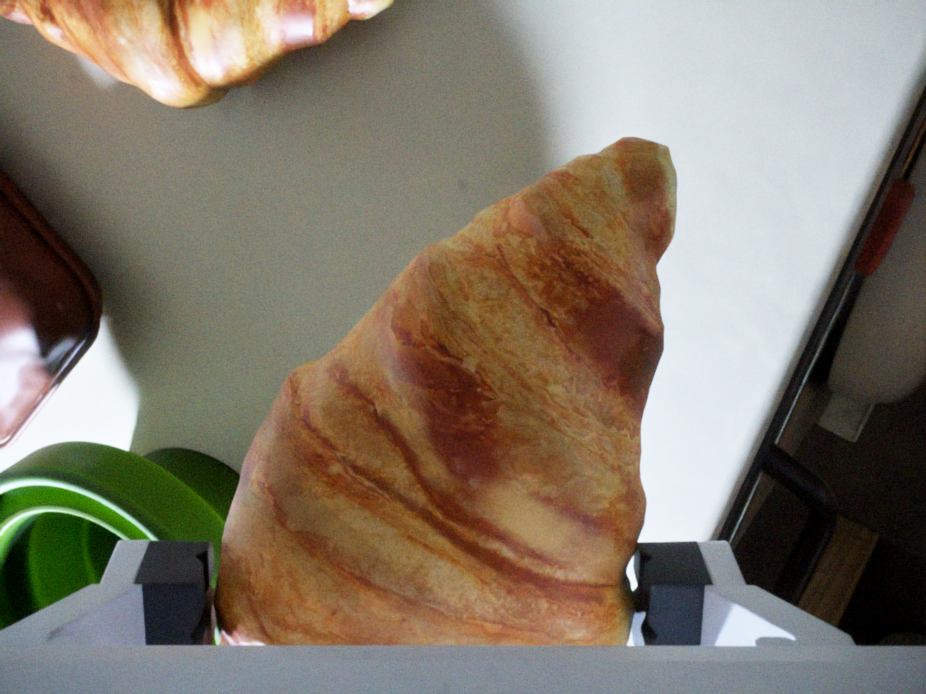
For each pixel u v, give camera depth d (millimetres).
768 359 422
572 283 214
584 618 220
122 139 499
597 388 217
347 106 455
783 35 388
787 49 389
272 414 229
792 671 184
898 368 661
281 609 216
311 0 420
